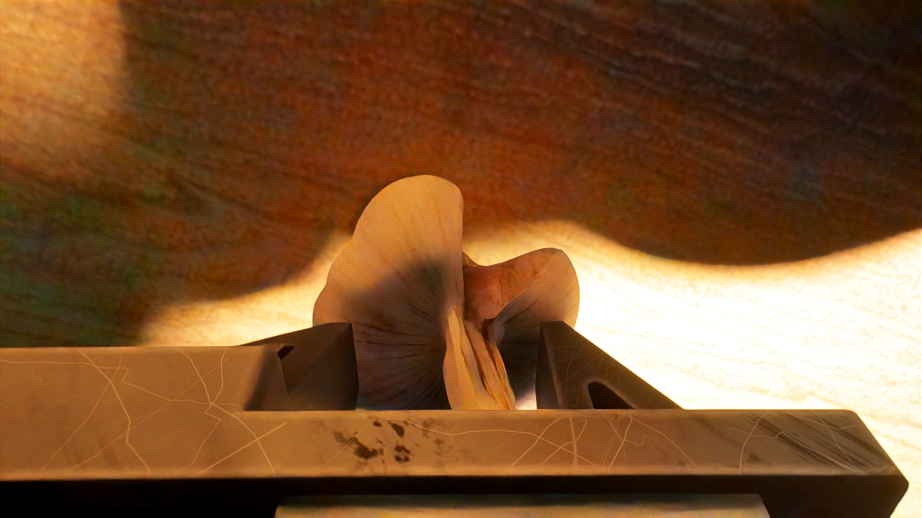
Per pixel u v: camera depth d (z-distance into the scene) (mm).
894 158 192
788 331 223
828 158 191
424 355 113
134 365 60
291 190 185
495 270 131
